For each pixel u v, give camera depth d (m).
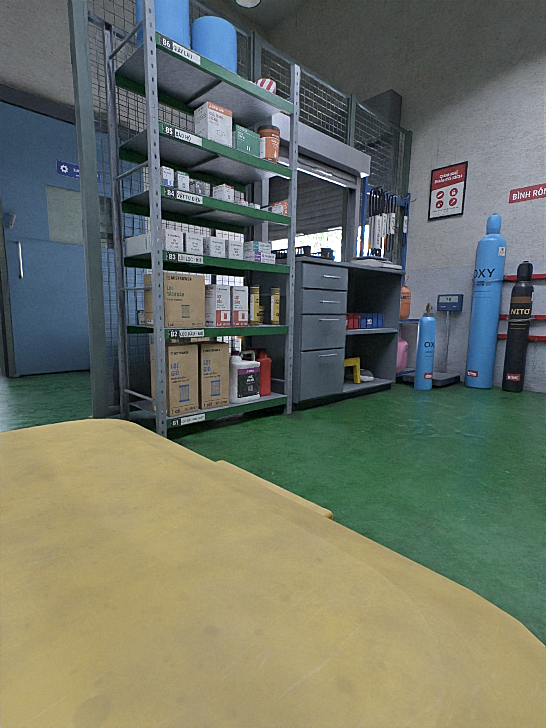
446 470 1.682
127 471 0.250
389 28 4.071
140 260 2.201
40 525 0.189
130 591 0.146
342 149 3.028
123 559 0.164
